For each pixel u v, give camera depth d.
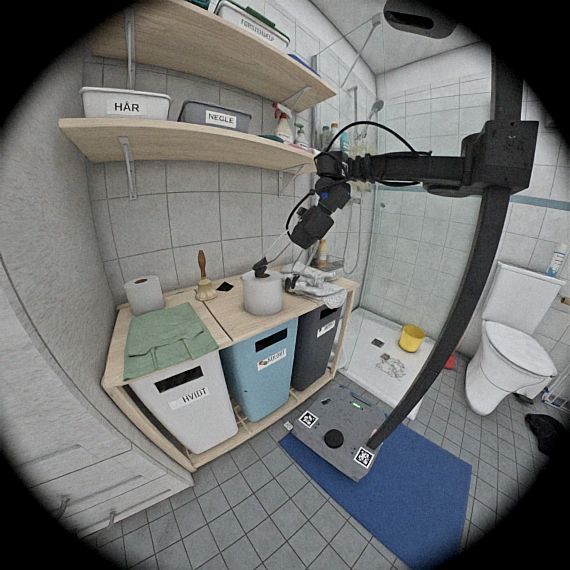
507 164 0.121
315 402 0.682
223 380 0.472
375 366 1.034
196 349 0.335
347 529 0.308
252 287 0.445
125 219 0.442
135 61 0.249
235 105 0.501
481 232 0.186
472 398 0.623
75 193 0.261
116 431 0.216
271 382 0.620
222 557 0.238
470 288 0.218
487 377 0.562
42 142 0.129
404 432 0.605
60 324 0.173
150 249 0.527
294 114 0.662
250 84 0.455
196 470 0.486
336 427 0.565
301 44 0.500
